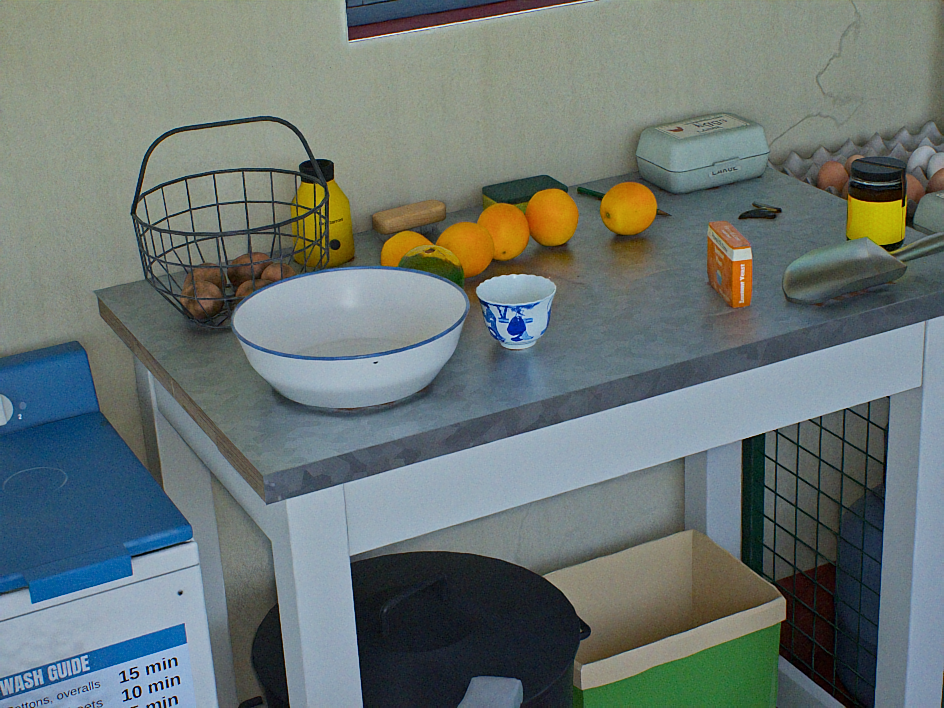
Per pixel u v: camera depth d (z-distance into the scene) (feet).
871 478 9.257
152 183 6.883
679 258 6.893
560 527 8.405
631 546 8.652
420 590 6.884
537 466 6.041
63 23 6.508
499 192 7.390
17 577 5.612
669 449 6.286
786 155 8.263
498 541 8.266
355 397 5.712
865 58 8.282
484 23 7.305
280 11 6.884
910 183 7.551
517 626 6.880
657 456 6.271
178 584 5.882
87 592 5.735
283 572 5.822
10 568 5.638
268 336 6.142
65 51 6.547
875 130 8.460
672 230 7.179
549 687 6.591
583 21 7.521
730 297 6.411
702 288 6.603
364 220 7.363
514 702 5.140
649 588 8.405
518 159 7.603
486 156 7.525
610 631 8.382
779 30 8.001
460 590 7.089
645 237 7.122
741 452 8.391
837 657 8.807
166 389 6.269
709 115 7.814
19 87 6.515
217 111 6.906
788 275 6.516
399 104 7.253
